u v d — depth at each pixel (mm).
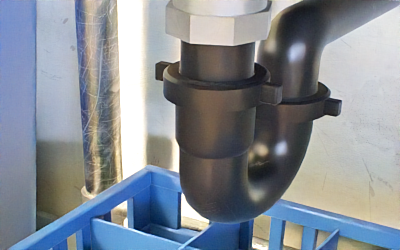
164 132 1013
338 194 930
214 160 473
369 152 885
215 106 445
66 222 754
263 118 535
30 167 1043
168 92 457
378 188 900
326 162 918
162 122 1007
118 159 951
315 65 528
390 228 752
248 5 423
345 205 932
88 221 782
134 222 859
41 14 1021
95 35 858
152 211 880
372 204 914
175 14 432
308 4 534
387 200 902
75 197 1147
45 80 1070
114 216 980
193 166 480
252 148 558
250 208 515
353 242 951
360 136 881
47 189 1168
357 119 873
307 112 531
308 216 781
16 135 996
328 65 860
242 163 484
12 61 942
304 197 955
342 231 770
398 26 803
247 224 825
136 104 1014
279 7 856
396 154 870
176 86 449
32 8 938
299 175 944
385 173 887
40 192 1179
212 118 456
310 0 543
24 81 972
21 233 1079
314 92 540
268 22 437
